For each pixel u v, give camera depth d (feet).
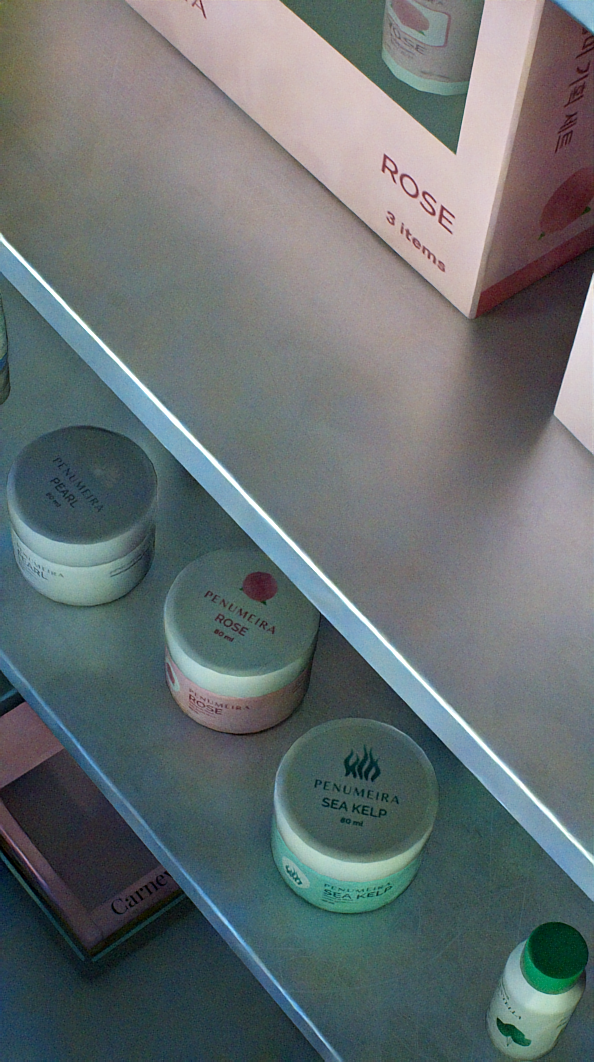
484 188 1.728
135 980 3.673
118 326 1.832
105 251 1.884
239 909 2.498
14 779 3.788
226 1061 3.597
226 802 2.582
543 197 1.776
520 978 2.273
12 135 1.963
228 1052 3.606
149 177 1.942
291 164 1.965
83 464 2.673
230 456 1.755
